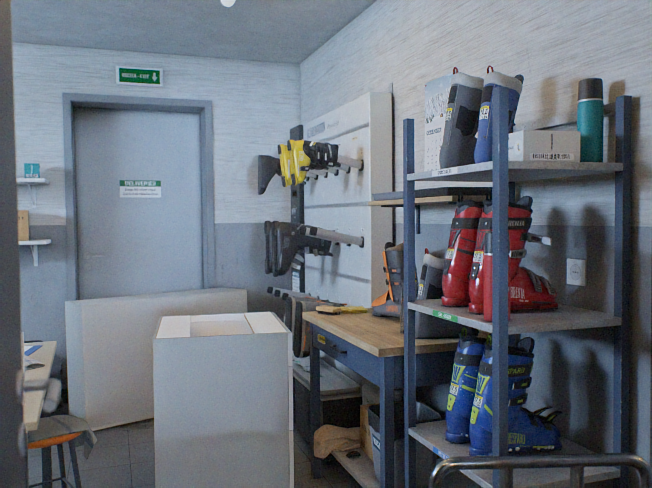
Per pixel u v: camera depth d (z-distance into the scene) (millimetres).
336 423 3182
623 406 1779
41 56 4221
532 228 2201
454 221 2023
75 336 3815
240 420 2578
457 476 2526
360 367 2426
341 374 3531
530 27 2188
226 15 3645
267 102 4744
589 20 1922
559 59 2052
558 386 2092
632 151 1775
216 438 2560
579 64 1966
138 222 4696
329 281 3826
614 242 1784
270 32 3985
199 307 4176
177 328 2731
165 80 4492
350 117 3432
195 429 2541
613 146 1841
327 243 3579
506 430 1650
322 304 3210
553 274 2102
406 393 2156
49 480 2595
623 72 1800
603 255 1887
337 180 3651
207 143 4592
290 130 4463
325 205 3860
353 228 3427
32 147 4222
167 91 4499
